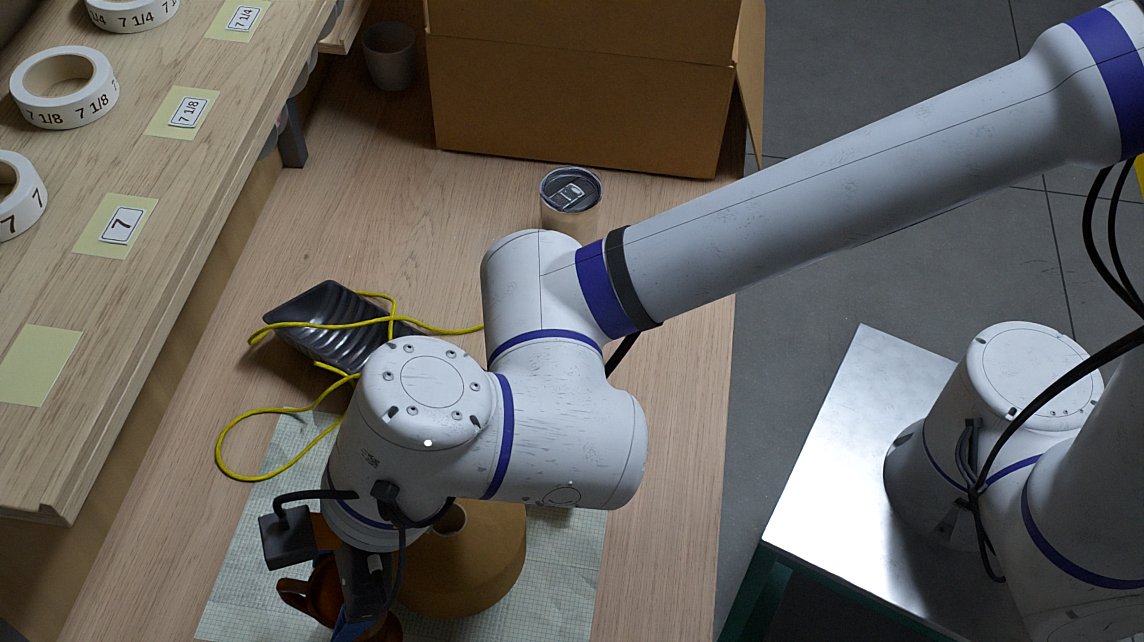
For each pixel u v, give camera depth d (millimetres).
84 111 770
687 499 1165
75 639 1049
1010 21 3241
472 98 1417
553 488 755
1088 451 908
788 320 2466
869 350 1517
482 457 724
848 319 2473
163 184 742
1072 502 960
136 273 689
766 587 1885
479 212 1438
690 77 1333
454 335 1303
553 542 1128
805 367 2381
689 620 1076
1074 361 1162
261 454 1189
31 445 605
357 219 1425
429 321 1316
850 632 1733
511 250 861
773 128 2898
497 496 753
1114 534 938
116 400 621
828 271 2567
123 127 778
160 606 1073
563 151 1474
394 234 1409
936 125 728
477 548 1044
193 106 792
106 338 654
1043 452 1099
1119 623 1051
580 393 774
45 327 658
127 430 1134
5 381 631
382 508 724
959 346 2429
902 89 3019
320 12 877
